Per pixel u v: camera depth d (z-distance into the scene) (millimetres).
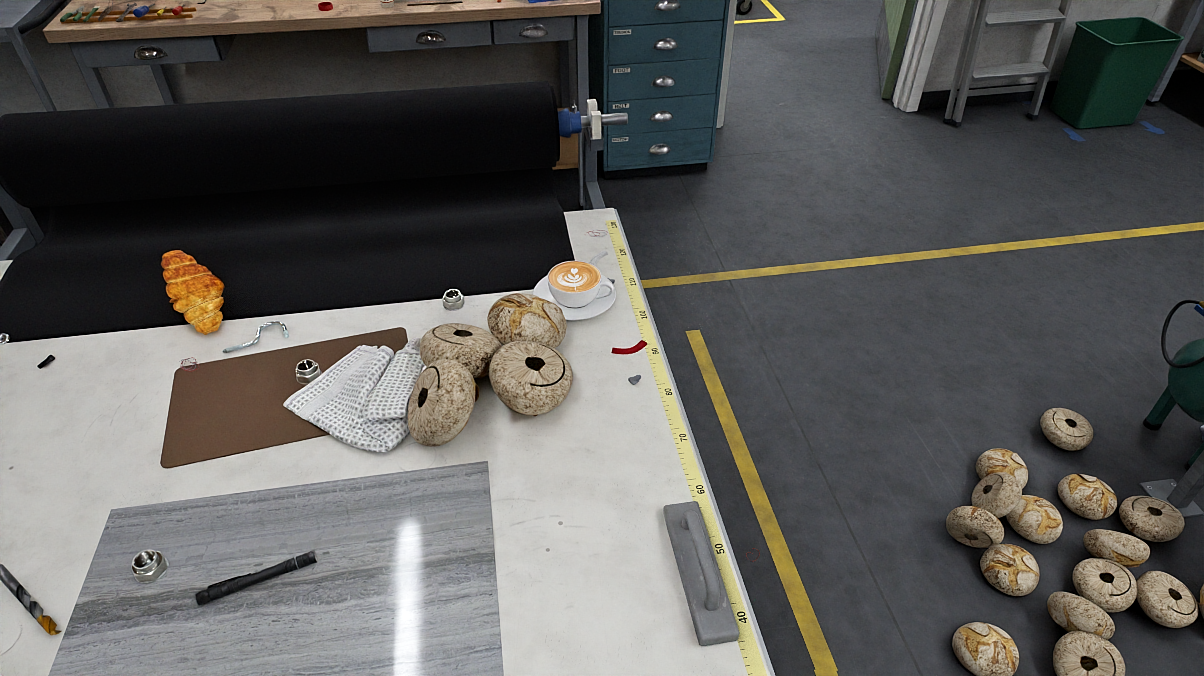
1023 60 3959
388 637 962
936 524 2139
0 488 1142
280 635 965
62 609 998
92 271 1529
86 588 1016
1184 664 1851
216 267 1541
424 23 2703
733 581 1021
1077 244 3131
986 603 1964
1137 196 3398
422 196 1786
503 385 1186
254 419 1235
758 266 3032
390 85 3525
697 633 954
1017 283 2943
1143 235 3174
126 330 1401
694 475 1152
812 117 3988
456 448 1193
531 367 1299
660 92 3273
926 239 3164
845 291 2911
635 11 3041
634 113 3315
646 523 1089
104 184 1582
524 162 1706
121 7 2703
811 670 1836
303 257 1565
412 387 1235
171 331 1400
